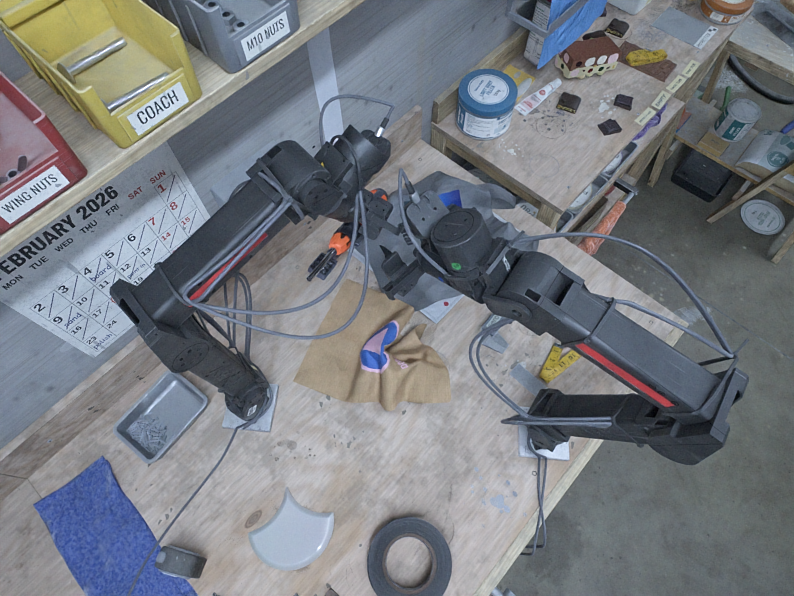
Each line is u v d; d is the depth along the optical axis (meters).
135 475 0.947
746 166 2.012
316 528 0.896
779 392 1.909
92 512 0.919
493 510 0.915
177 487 0.937
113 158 0.497
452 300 1.089
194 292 0.584
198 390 0.978
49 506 0.921
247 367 0.857
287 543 0.887
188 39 0.555
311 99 0.915
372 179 1.222
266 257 1.087
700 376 0.555
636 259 2.156
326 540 0.890
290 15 0.544
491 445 0.963
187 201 0.837
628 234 2.208
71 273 0.752
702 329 2.019
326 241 1.157
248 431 0.979
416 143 1.274
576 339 0.568
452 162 1.248
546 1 1.247
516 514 0.912
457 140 1.278
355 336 1.055
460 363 1.031
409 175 1.233
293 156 0.585
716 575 1.658
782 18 1.688
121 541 0.896
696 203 2.272
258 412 0.945
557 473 0.940
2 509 0.925
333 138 0.644
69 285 0.763
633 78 1.360
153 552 0.890
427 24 1.036
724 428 0.534
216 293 1.032
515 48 1.363
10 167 0.488
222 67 0.548
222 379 0.778
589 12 1.074
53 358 0.837
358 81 0.984
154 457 0.926
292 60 0.824
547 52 1.052
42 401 0.880
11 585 0.873
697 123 2.150
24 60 0.541
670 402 0.560
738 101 2.053
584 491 1.771
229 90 0.548
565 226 1.498
